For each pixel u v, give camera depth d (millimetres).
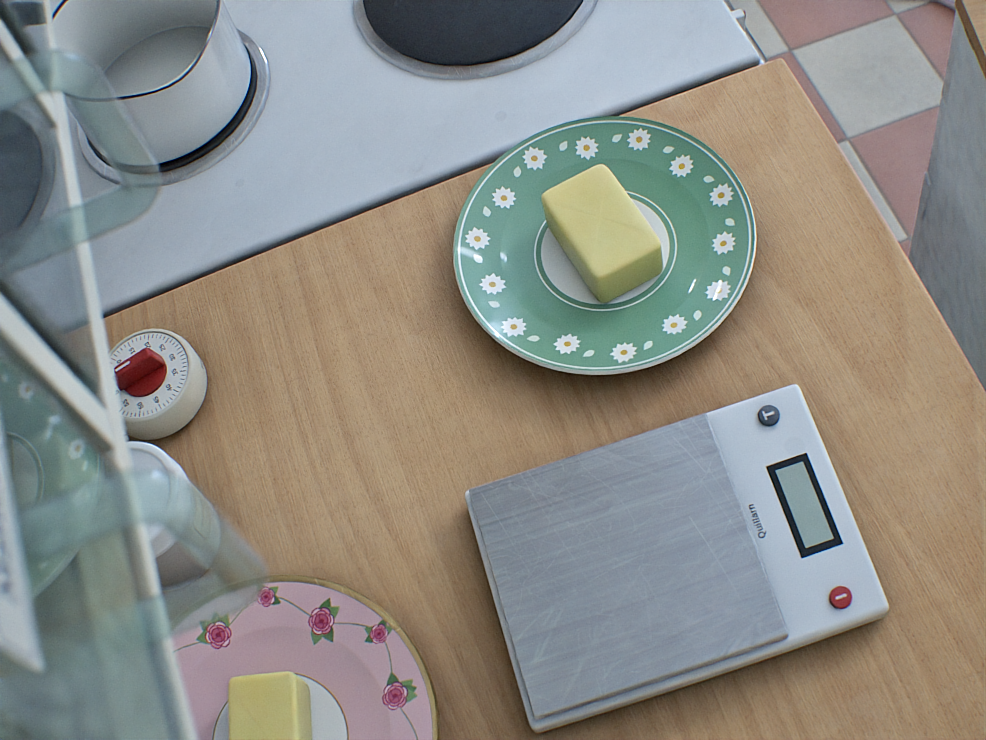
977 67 1043
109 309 890
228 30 903
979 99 1056
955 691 676
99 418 401
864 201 832
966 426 747
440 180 900
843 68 2004
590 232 801
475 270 831
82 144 960
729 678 702
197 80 875
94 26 950
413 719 701
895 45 2011
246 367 846
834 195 837
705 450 738
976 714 667
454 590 752
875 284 802
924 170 1891
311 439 813
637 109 896
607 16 940
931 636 693
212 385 844
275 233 894
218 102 910
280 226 896
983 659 681
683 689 703
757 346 795
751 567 701
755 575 699
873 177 1899
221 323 865
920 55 1994
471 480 783
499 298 821
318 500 792
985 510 721
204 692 737
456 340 830
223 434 825
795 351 789
